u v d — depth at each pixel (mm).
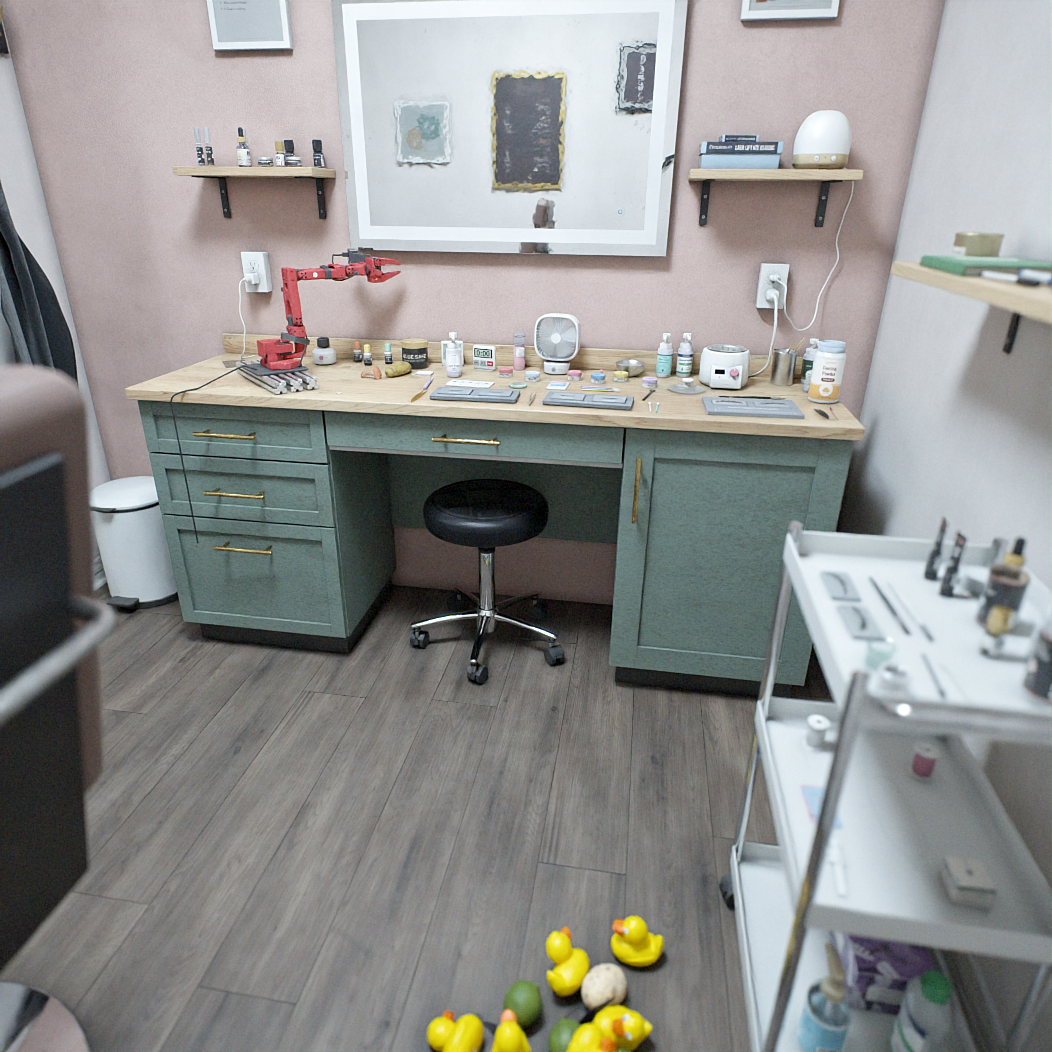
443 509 1984
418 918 1386
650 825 1599
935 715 700
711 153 1761
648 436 1725
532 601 2486
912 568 1113
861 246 1917
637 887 1454
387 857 1514
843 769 811
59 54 2053
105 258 2273
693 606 1895
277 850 1527
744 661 1927
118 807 1630
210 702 1972
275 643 2225
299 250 2163
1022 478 1195
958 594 1040
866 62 1758
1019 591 916
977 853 1017
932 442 1568
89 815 1608
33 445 647
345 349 2246
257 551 1990
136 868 1483
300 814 1617
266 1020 1212
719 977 1287
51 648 725
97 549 2563
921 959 1147
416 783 1707
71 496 714
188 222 2184
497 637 2280
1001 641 879
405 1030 1199
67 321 2353
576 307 2098
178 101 2051
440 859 1511
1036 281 917
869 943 1171
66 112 2114
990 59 1430
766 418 1680
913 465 1665
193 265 2235
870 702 765
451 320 2173
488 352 2091
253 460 1928
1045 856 1054
